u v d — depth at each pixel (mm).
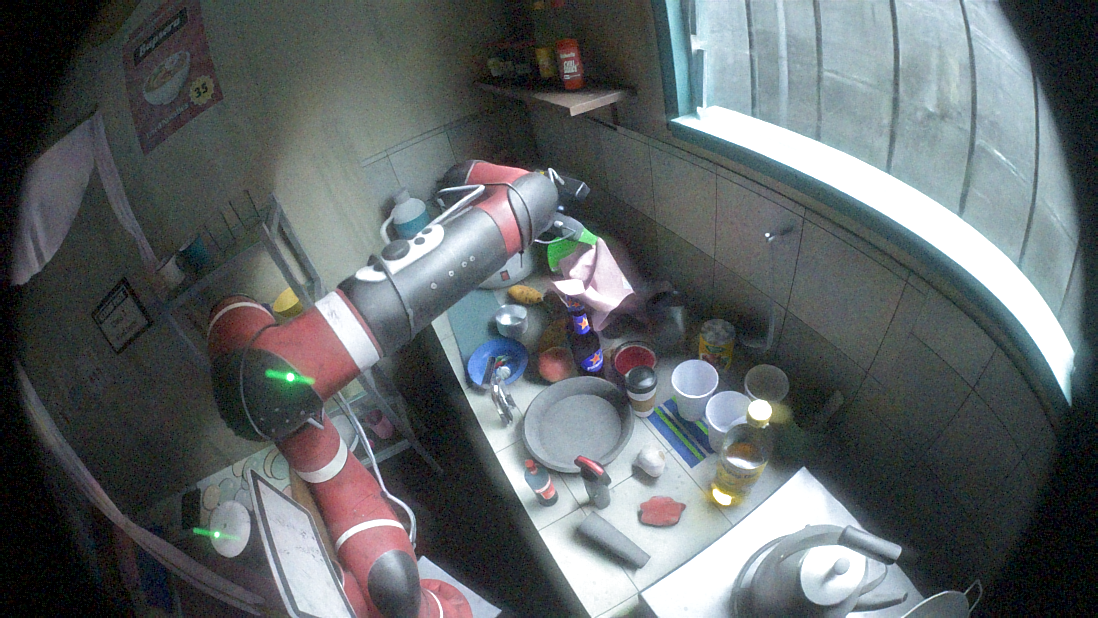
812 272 614
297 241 1186
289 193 1128
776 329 761
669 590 504
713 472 718
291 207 1153
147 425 1149
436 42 1103
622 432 797
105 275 830
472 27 1123
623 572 617
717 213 779
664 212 948
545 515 729
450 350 1110
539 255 1286
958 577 299
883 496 582
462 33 1121
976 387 337
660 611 482
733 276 822
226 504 371
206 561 1018
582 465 638
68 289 697
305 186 1144
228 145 948
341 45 975
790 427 639
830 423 631
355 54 1010
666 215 947
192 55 726
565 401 892
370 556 533
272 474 1346
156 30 573
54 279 610
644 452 736
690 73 708
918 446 476
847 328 582
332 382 376
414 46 1080
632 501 716
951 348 381
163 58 658
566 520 714
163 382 1139
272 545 388
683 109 748
